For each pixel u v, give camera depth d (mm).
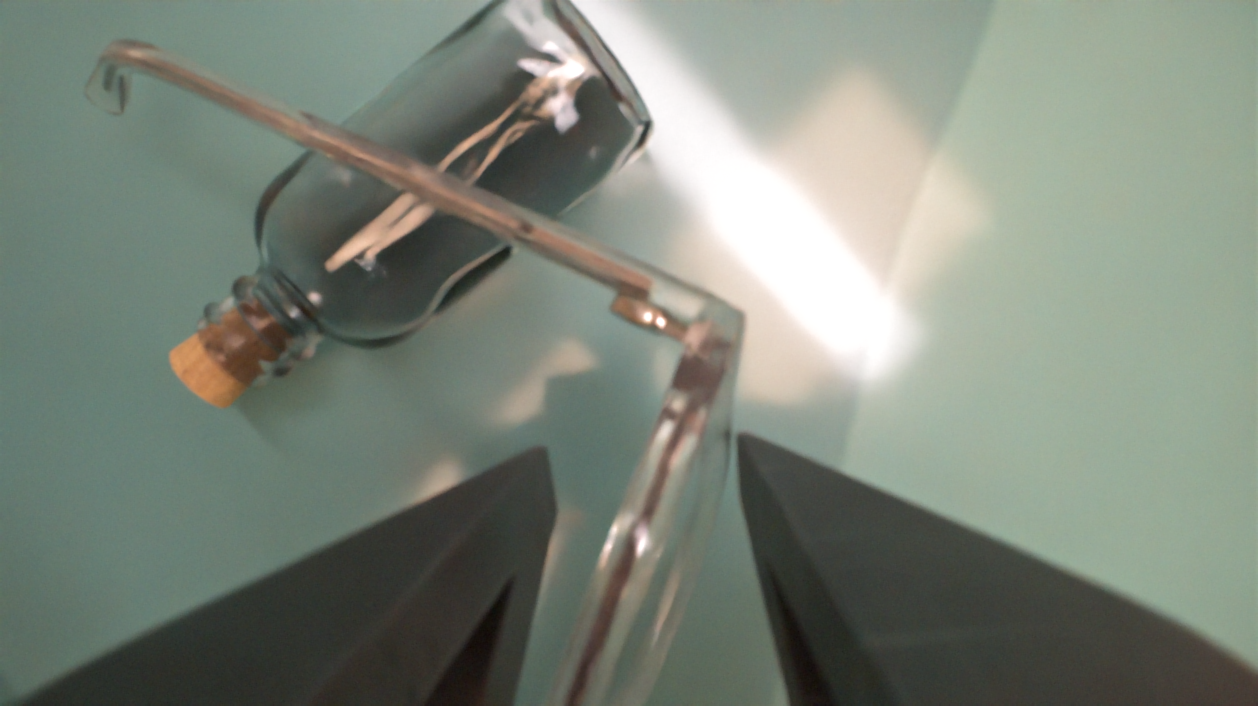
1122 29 193
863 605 62
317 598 71
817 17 195
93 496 203
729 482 199
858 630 58
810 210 196
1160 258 195
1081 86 194
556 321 199
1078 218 195
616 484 200
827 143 196
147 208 200
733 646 201
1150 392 196
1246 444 196
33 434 203
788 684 92
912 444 198
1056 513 198
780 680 201
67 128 199
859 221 196
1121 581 198
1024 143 195
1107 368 196
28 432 203
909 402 198
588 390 199
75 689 58
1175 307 195
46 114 199
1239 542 197
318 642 63
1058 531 198
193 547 203
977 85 194
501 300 199
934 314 197
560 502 200
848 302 197
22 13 199
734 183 197
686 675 201
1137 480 197
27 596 204
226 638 65
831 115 195
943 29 194
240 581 203
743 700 201
